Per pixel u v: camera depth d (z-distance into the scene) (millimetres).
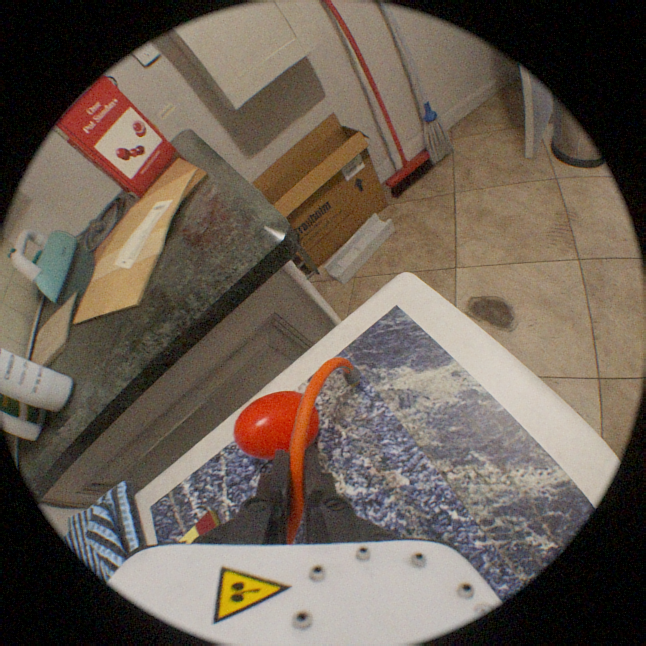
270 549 74
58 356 446
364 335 259
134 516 279
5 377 285
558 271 972
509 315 996
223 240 333
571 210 1035
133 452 438
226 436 282
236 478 255
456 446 188
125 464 444
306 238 1400
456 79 1390
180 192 452
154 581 58
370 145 1448
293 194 1211
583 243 963
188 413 435
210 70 821
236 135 1138
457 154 1454
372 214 1505
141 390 338
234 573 63
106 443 388
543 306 951
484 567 149
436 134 1376
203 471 275
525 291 1003
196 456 289
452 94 1445
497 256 1113
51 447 340
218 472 267
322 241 1459
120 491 297
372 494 199
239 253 308
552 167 1156
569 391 809
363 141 1189
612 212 940
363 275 1388
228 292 311
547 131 1245
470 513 167
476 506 167
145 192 607
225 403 457
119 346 345
